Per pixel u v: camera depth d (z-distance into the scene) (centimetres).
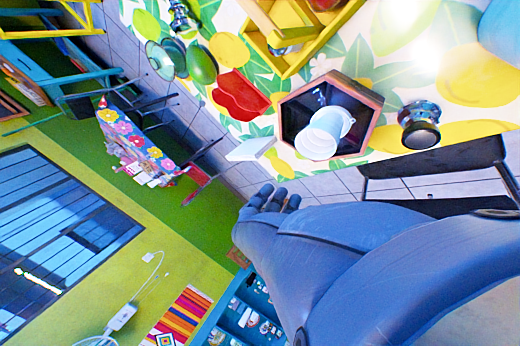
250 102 40.4
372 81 30.2
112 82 217.4
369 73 29.6
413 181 113.7
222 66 43.7
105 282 164.4
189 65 40.8
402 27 24.2
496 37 16.1
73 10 152.7
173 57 43.5
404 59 26.3
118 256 174.8
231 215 258.9
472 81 24.4
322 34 24.6
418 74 26.6
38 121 164.3
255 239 5.5
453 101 26.8
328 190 163.0
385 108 32.0
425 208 51.7
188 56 40.1
